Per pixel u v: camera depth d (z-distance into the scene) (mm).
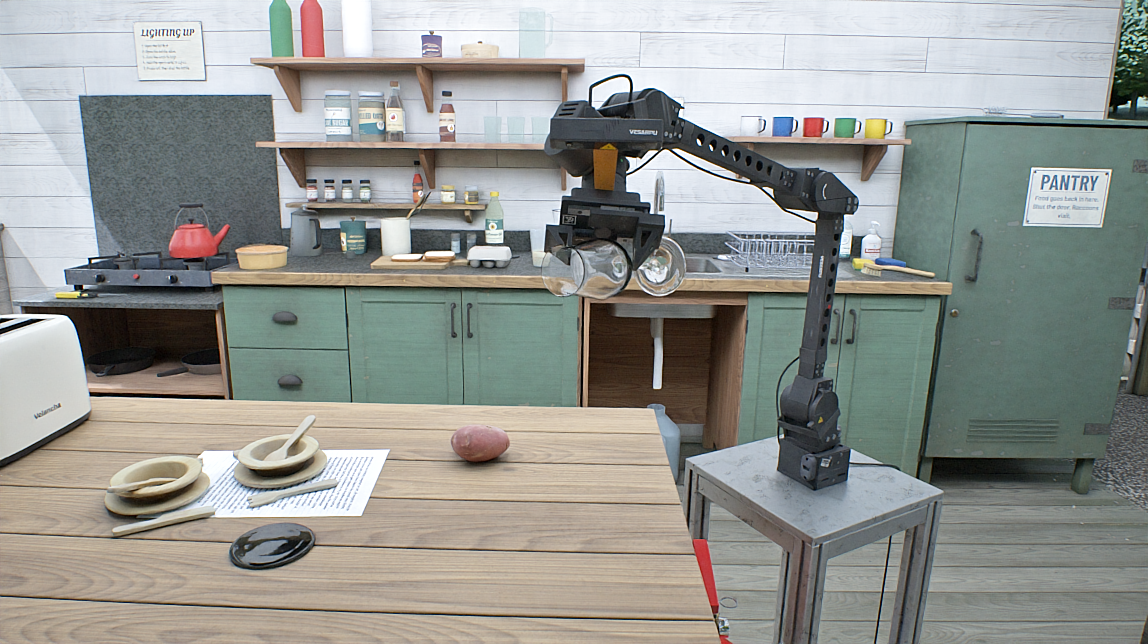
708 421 3157
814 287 1219
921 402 2546
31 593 742
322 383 2579
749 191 2996
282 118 2968
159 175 3023
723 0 2824
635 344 3149
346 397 2589
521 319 2512
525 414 1284
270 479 989
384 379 2575
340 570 800
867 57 2861
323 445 1138
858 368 2526
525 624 713
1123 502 2708
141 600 737
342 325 2526
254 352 2557
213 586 765
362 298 2502
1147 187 2467
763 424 2583
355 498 965
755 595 2137
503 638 692
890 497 1232
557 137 756
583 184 860
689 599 756
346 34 2706
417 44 2888
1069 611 2051
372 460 1084
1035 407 2665
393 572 798
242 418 1245
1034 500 2729
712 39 2859
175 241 2718
